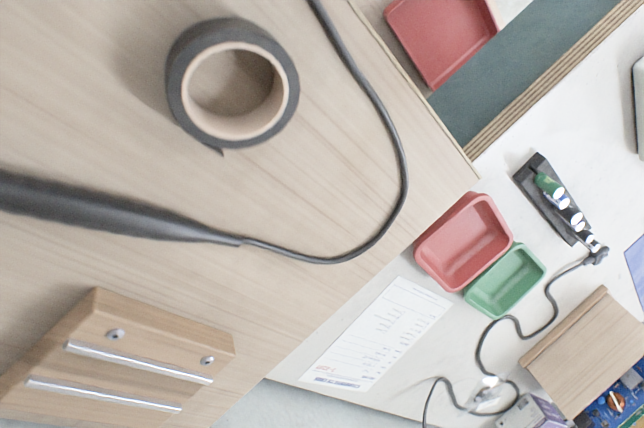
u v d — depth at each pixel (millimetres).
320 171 217
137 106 163
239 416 337
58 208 155
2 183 144
